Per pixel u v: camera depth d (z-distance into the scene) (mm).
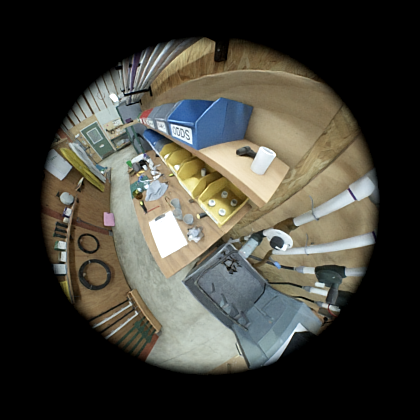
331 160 80
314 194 140
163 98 329
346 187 64
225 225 337
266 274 718
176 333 524
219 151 156
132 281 866
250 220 487
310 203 159
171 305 792
